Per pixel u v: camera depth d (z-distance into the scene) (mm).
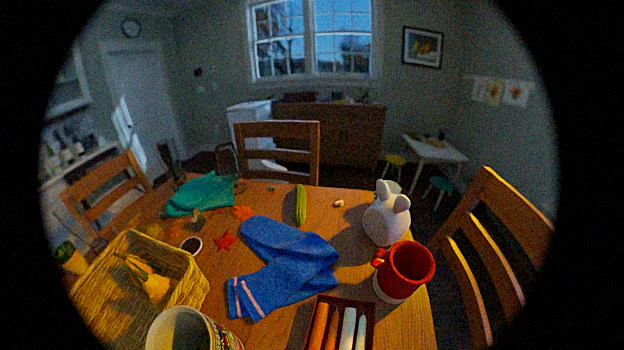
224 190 581
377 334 194
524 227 158
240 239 398
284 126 685
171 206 471
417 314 206
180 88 2316
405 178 1860
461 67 1317
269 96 2091
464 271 288
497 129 935
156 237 344
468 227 316
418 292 242
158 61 1772
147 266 247
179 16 1663
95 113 1080
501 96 827
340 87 1936
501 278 175
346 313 222
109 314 164
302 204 455
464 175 1451
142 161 1842
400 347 166
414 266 252
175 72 2126
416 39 1351
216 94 2344
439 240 417
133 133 1712
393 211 308
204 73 2177
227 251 365
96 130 1128
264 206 506
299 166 2254
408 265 268
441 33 1194
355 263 325
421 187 1679
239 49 1897
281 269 303
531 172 584
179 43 1932
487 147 1084
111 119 1301
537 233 125
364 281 287
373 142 1759
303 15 1586
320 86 1988
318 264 305
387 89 1794
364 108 1582
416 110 1819
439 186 1240
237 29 1737
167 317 123
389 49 1526
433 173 1909
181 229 417
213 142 2881
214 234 410
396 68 1624
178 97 2320
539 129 493
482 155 1160
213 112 2536
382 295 241
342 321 223
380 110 1548
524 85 554
